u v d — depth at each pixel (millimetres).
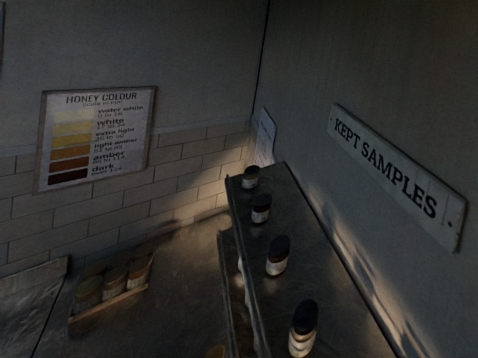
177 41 1123
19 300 880
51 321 842
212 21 1207
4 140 834
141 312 907
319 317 487
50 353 772
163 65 1102
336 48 749
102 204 1034
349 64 684
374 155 533
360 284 557
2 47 800
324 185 723
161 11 1065
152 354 808
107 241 1066
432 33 470
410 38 513
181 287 1005
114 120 1007
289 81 1027
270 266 542
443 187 399
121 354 796
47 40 862
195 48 1176
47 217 930
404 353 446
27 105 855
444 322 393
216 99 1281
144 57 1051
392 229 499
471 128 390
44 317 849
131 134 1052
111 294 911
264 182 832
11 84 825
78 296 856
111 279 913
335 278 566
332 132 678
